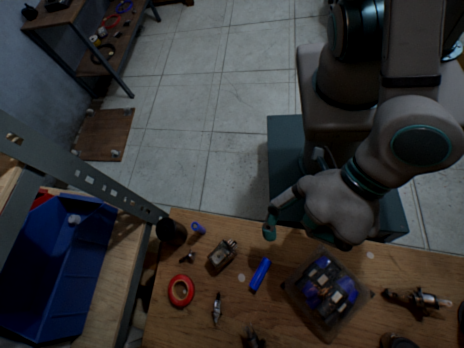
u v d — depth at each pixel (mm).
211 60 2102
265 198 1424
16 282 572
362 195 371
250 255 592
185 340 549
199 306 573
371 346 461
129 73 2346
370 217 367
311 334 493
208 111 1849
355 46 496
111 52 2047
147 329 581
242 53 2034
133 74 2321
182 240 635
